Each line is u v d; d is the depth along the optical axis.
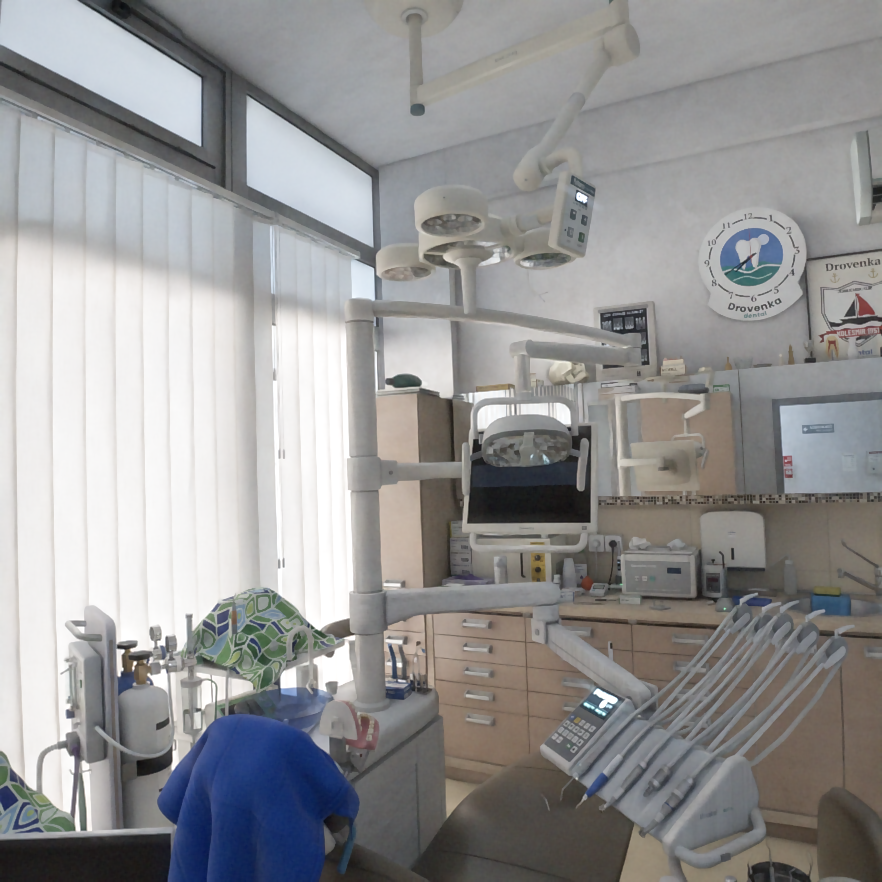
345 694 1.951
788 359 2.962
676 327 3.324
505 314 1.983
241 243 2.835
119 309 2.292
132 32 2.533
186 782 0.867
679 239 3.326
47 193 2.053
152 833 1.175
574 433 1.709
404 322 3.954
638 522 3.379
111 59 2.450
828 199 3.022
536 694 3.040
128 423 2.296
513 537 3.424
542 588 1.867
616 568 3.424
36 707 1.948
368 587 1.822
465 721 3.160
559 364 3.432
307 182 3.505
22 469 1.962
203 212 2.645
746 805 1.221
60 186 2.108
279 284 3.057
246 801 0.798
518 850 1.661
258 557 2.812
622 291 3.452
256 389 2.887
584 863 1.597
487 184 3.729
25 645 1.937
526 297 3.693
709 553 3.104
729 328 3.210
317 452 3.240
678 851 1.154
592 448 2.005
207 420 2.614
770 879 1.073
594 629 2.927
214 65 2.902
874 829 1.111
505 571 3.263
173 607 2.407
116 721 1.692
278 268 3.056
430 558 3.400
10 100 1.947
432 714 1.923
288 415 3.059
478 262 1.787
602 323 3.354
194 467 2.530
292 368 3.091
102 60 2.415
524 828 1.737
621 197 3.464
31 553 1.968
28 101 1.990
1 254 1.924
